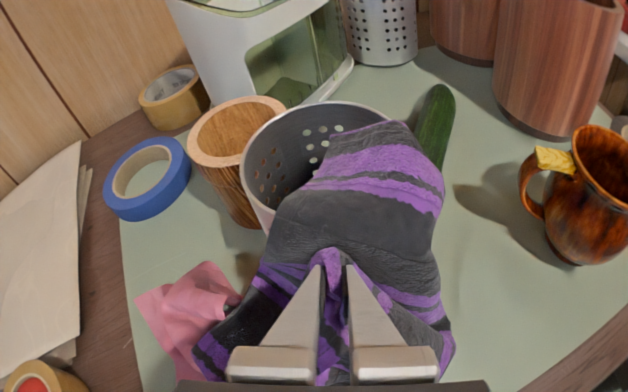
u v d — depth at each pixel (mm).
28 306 351
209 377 231
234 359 95
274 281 286
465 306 284
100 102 498
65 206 418
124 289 359
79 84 453
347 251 194
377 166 198
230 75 343
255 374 91
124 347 327
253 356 96
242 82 346
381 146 204
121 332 336
